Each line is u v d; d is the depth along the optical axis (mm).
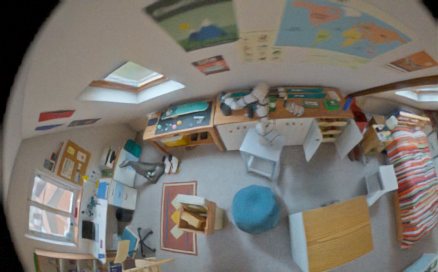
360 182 1857
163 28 423
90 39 229
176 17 375
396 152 1489
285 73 1337
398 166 1445
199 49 727
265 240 1798
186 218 1406
